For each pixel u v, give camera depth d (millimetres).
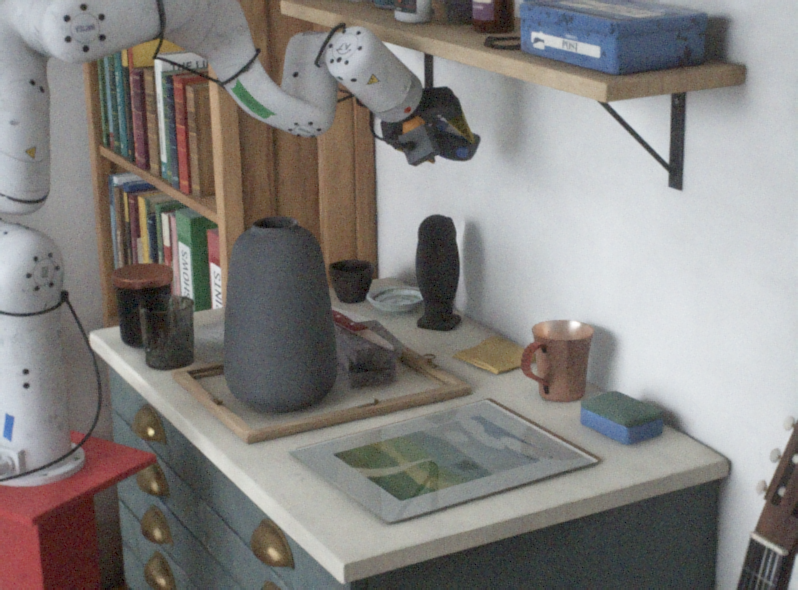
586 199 2112
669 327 1993
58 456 1947
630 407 1989
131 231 3049
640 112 1974
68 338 3274
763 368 1842
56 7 1760
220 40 1930
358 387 2162
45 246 1867
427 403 2096
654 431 1972
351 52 1971
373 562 1693
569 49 1800
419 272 2367
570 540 1851
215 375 2215
